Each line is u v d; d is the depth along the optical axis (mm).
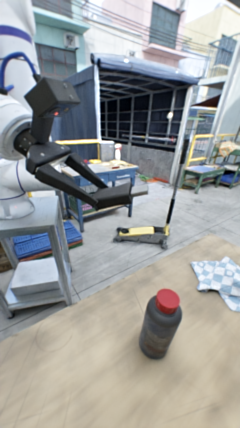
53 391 286
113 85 3151
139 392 285
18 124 271
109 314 401
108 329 372
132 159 4407
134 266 1548
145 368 313
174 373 308
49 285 1126
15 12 540
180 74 2386
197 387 292
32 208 896
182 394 284
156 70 2172
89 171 345
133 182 2074
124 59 2015
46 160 285
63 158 332
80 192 293
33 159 267
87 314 400
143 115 3742
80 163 342
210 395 283
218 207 2653
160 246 1802
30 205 885
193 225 2179
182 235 1983
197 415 264
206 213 2473
